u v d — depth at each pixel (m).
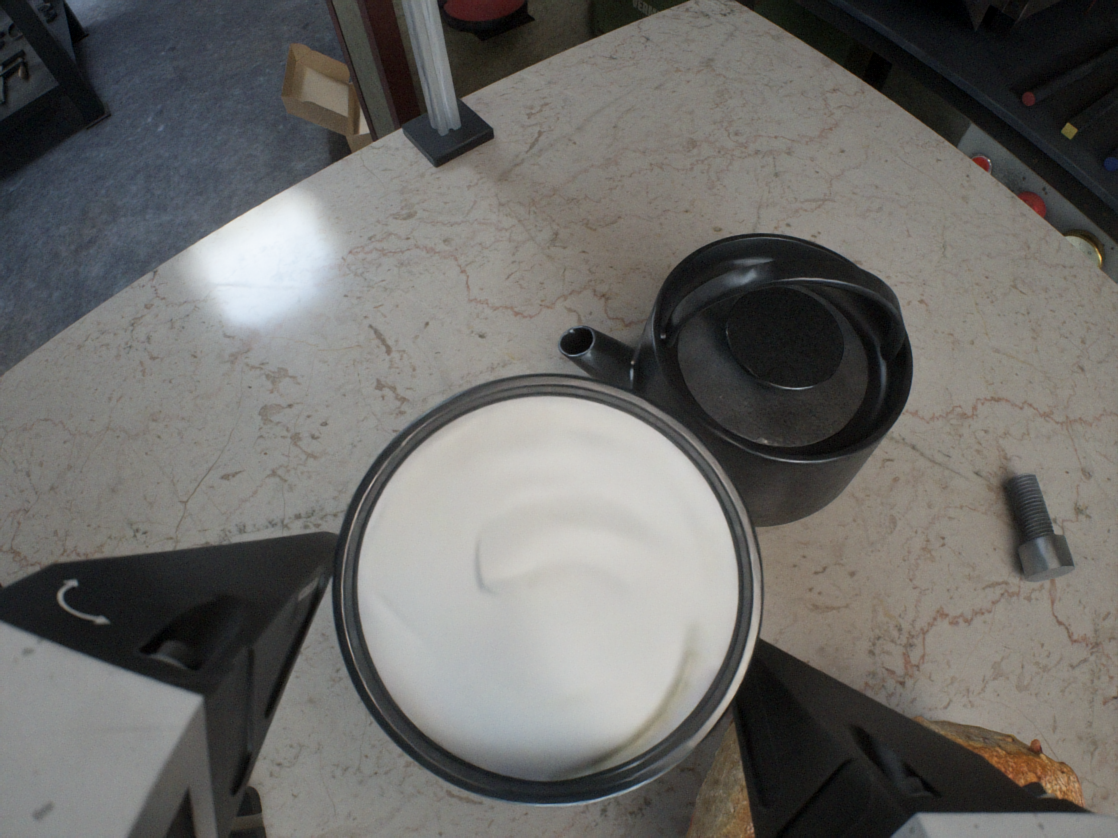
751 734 0.107
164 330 0.435
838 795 0.079
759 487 0.295
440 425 0.117
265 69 1.969
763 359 0.291
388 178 0.488
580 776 0.104
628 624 0.110
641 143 0.492
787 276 0.249
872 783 0.073
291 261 0.455
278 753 0.306
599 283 0.430
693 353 0.318
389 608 0.111
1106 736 0.278
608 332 0.412
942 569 0.331
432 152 0.482
